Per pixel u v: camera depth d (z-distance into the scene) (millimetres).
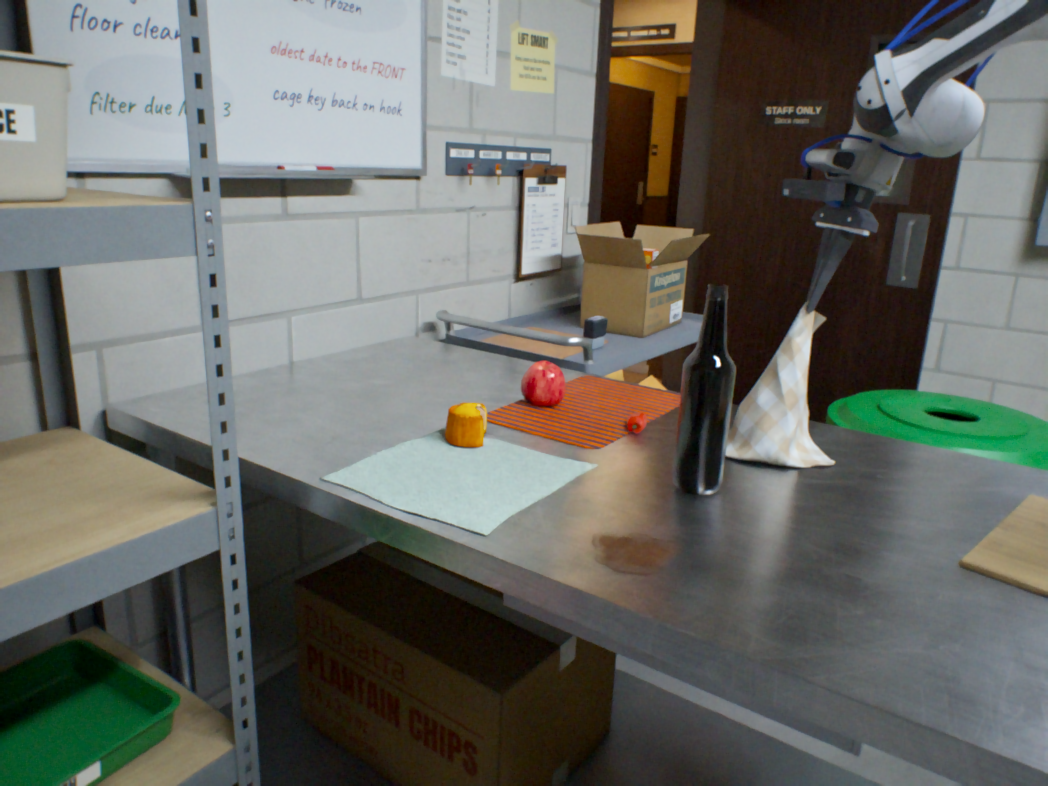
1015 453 1752
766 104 3087
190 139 887
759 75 3084
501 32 2030
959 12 2645
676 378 3631
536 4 2130
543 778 1330
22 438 1220
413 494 1026
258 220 1535
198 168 902
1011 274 2824
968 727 634
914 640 750
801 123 3021
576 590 819
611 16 2439
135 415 1285
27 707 1175
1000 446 1787
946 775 634
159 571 963
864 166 1102
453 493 1034
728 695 923
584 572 850
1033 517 1013
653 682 2075
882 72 987
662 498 1047
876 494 1088
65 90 818
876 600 817
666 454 1207
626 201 8281
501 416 1348
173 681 1251
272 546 1722
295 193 1593
